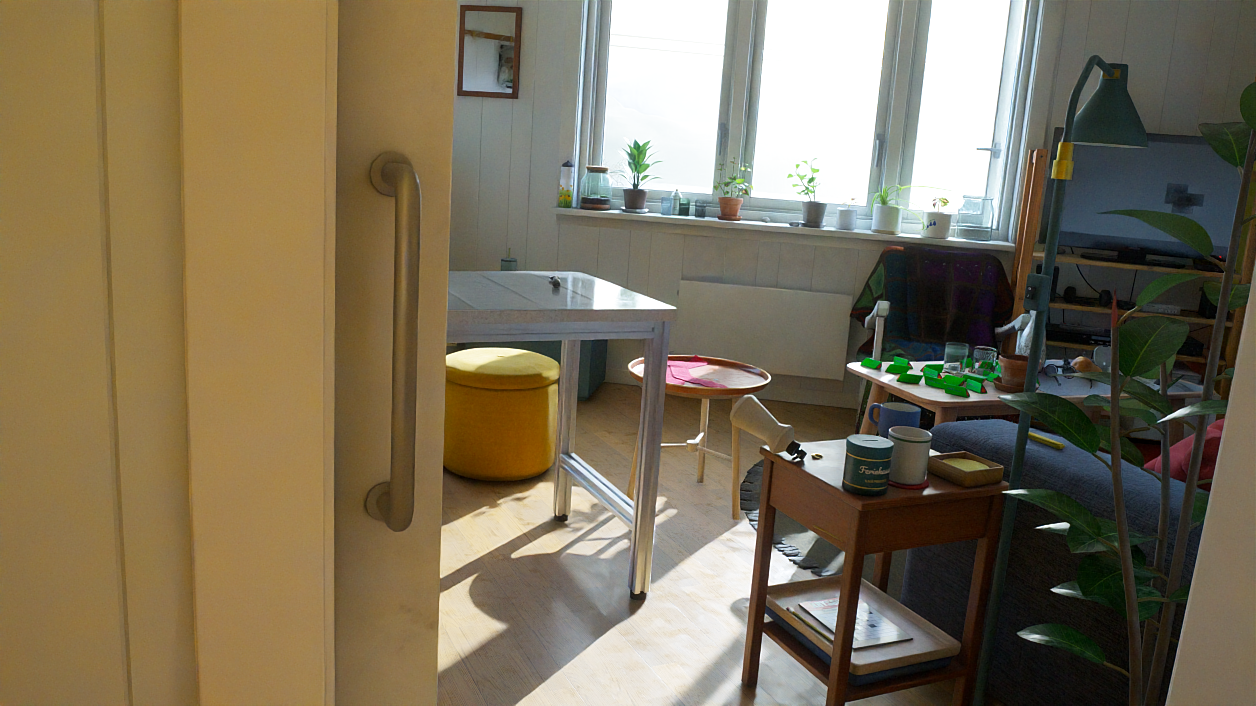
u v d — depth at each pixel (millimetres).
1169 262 4064
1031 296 1654
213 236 495
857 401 4723
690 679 2217
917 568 2285
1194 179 3958
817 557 2934
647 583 2587
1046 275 1659
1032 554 1972
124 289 491
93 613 519
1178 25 4163
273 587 547
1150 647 1552
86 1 457
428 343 606
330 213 523
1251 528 1061
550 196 4807
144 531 521
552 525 3055
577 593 2606
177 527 527
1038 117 4327
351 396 594
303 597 555
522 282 2691
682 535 3045
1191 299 4369
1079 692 1873
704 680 2217
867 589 2297
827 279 4645
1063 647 1480
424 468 623
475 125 4805
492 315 2241
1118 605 1492
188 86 475
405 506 568
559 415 3037
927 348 3837
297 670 563
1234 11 4112
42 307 478
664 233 4742
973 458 2028
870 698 2184
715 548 2962
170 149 486
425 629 647
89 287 485
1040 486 1959
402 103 569
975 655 2045
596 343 4586
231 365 512
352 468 604
